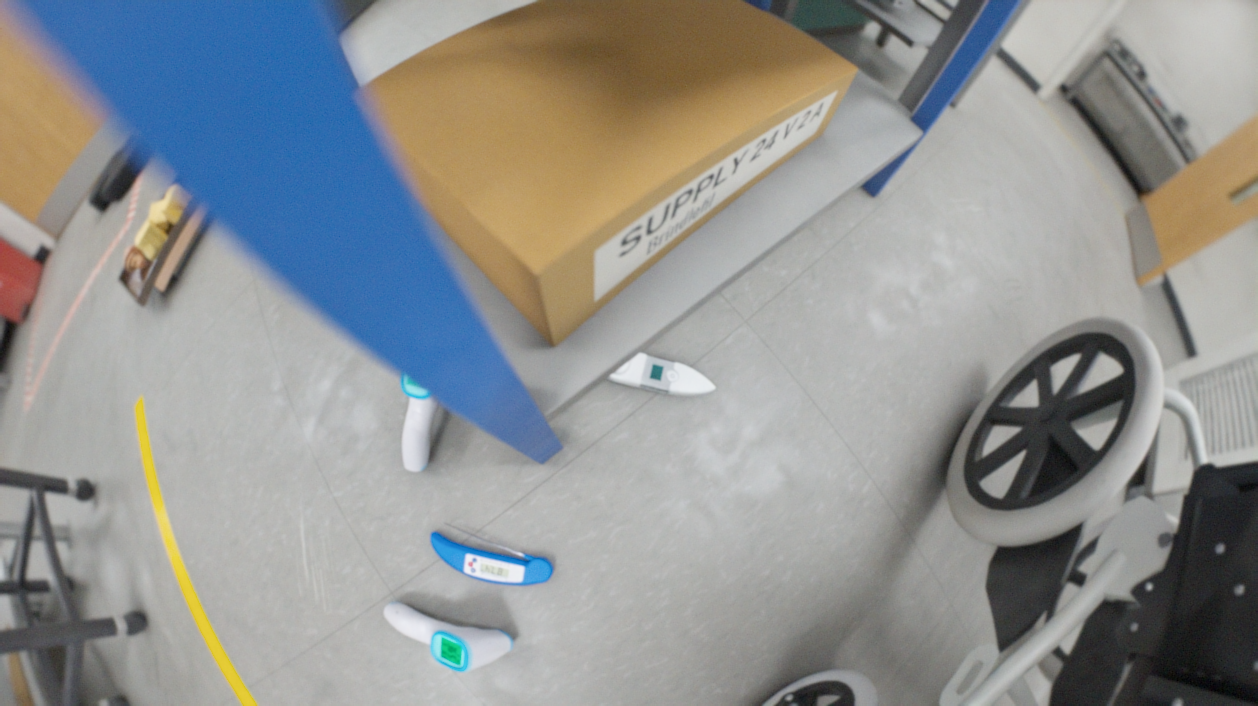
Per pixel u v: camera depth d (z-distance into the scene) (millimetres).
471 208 235
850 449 525
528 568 450
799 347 565
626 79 278
